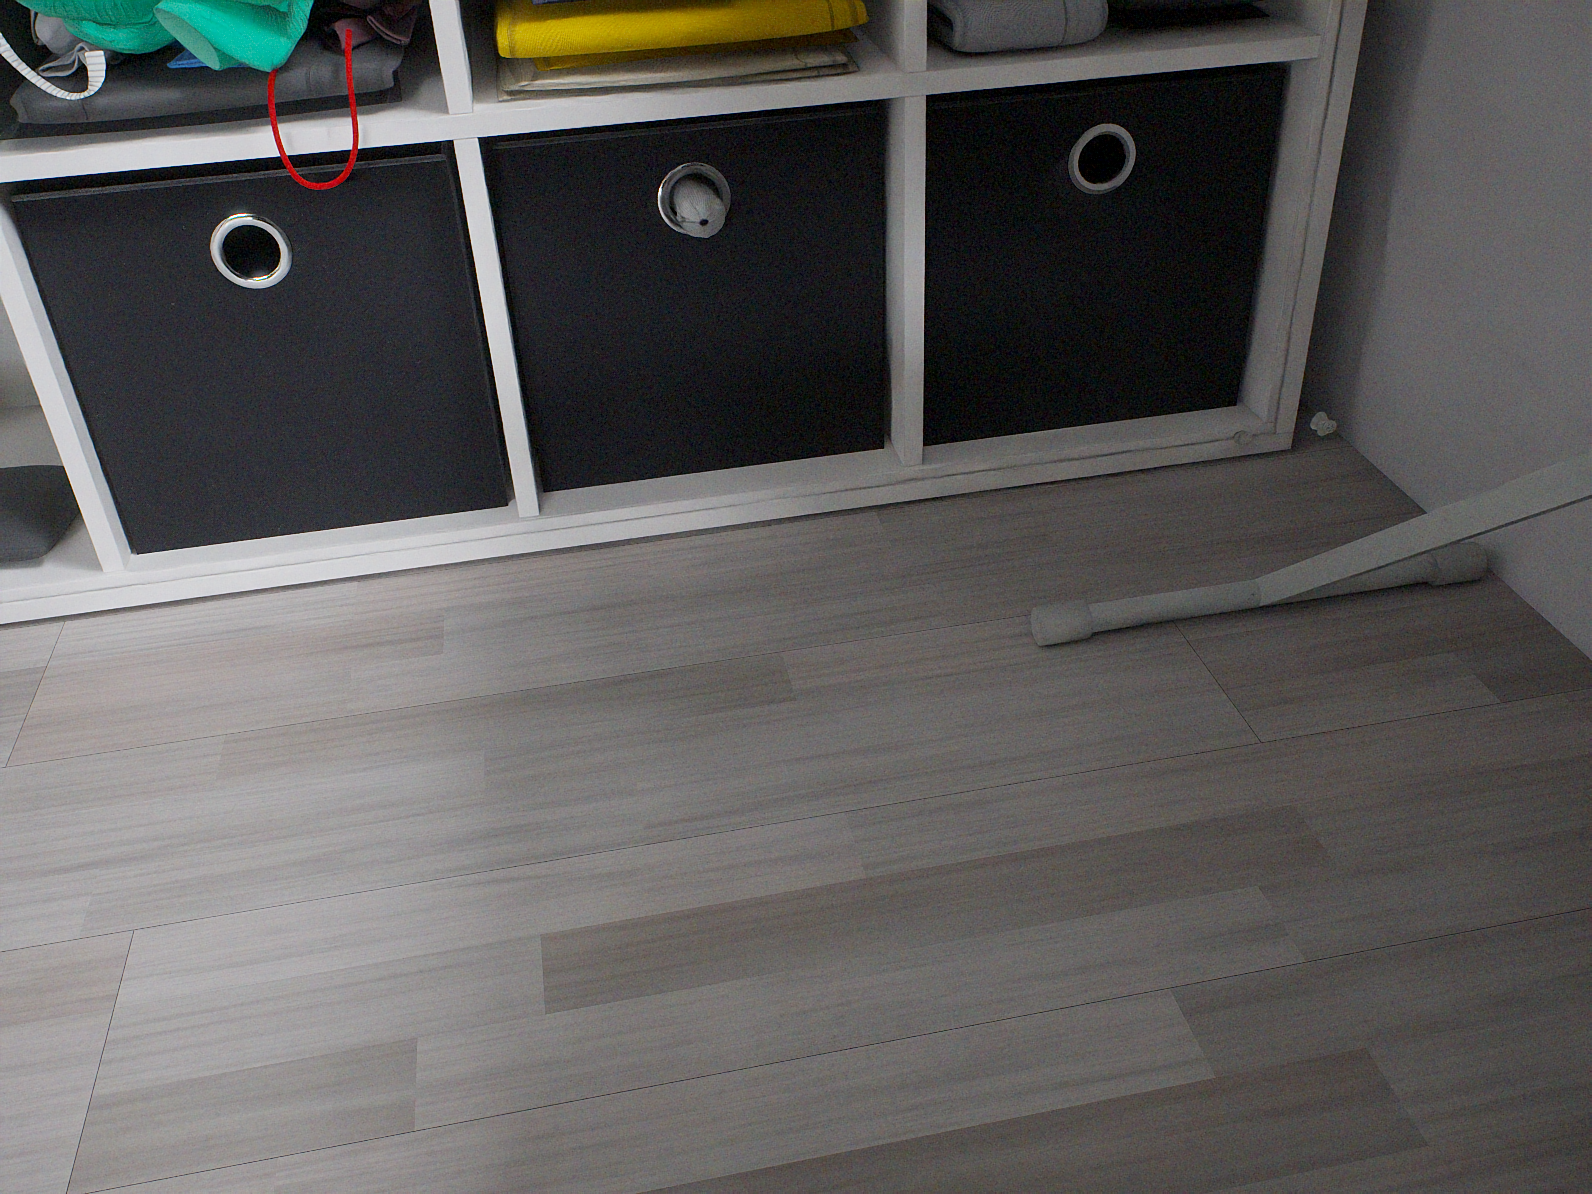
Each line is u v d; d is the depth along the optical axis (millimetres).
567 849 959
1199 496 1310
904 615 1171
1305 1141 754
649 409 1262
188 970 884
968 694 1081
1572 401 1066
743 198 1175
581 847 960
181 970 884
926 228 1214
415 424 1210
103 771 1046
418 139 1062
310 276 1124
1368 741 1018
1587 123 1011
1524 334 1109
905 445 1288
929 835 956
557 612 1194
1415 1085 780
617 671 1122
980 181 1200
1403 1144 751
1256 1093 780
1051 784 994
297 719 1088
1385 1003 827
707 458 1300
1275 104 1215
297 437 1195
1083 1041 813
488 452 1237
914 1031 824
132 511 1203
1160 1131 763
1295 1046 805
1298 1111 770
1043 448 1319
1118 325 1300
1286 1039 809
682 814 983
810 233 1203
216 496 1210
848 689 1092
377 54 1052
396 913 917
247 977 877
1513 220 1103
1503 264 1122
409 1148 772
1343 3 1140
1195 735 1031
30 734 1086
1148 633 1136
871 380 1289
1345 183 1326
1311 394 1441
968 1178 744
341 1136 780
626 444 1276
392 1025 842
